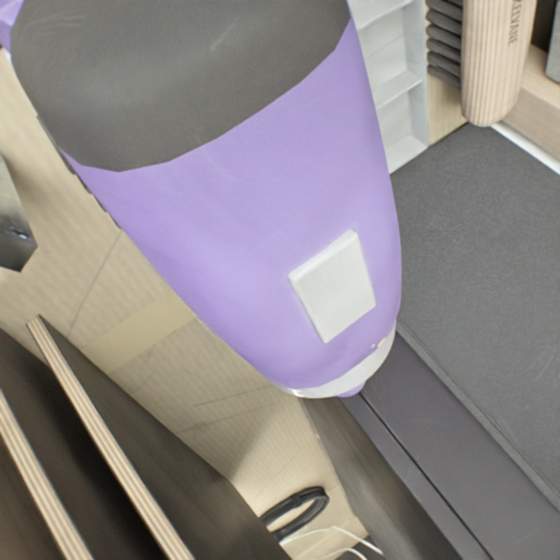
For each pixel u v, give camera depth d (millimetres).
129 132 72
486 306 396
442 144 492
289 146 82
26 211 317
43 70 73
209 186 81
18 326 372
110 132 73
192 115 72
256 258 97
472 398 363
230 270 98
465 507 349
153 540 312
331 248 104
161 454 414
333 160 90
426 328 397
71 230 344
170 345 484
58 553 265
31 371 355
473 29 338
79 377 344
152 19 67
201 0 68
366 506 841
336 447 685
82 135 75
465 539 339
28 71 76
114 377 471
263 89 74
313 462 927
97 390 368
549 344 370
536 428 341
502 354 374
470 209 446
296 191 89
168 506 300
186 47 68
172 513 295
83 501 257
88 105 70
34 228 328
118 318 424
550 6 455
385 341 171
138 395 509
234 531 448
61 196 324
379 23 360
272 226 92
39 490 237
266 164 82
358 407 404
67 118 73
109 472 343
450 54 386
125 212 89
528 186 447
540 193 440
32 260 343
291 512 1074
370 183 102
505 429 346
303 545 1358
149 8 69
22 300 359
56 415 331
